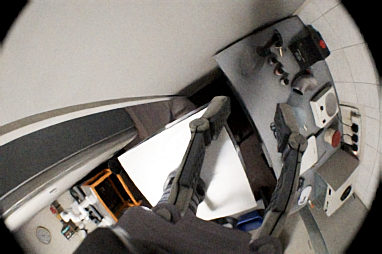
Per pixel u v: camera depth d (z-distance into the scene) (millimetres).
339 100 274
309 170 419
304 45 246
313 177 417
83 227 980
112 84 242
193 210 396
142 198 1958
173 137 525
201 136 64
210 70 742
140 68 263
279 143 58
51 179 468
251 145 1306
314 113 346
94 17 74
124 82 272
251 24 300
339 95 260
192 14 165
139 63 240
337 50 145
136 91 375
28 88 63
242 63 383
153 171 602
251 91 425
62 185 740
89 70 150
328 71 269
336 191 206
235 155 481
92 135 955
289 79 364
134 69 250
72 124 804
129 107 1554
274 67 371
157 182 617
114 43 138
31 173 323
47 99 111
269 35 333
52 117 152
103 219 1229
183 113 1404
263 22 307
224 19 222
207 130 70
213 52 439
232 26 275
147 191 659
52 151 547
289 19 266
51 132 589
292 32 288
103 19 85
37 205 419
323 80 297
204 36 275
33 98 81
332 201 221
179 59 345
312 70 309
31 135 410
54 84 106
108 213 1236
